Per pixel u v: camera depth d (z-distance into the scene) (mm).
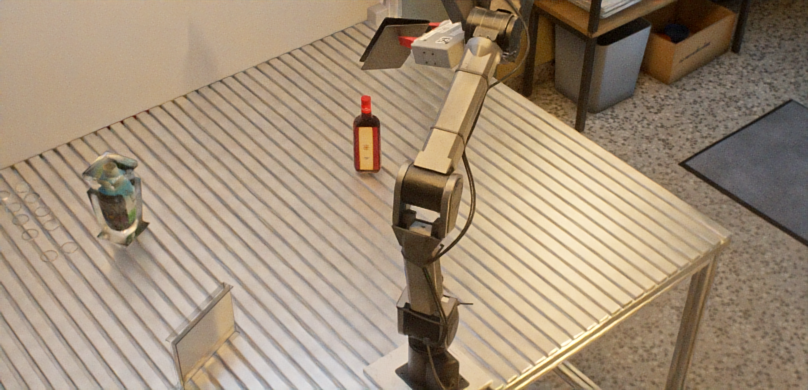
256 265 1992
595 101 3815
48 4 2087
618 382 2914
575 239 2057
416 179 1486
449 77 2465
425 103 2403
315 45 2571
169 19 2285
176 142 2279
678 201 2130
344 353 1828
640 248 2027
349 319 1888
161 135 2298
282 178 2187
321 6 2540
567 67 3848
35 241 2044
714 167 3613
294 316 1910
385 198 2138
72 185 2170
